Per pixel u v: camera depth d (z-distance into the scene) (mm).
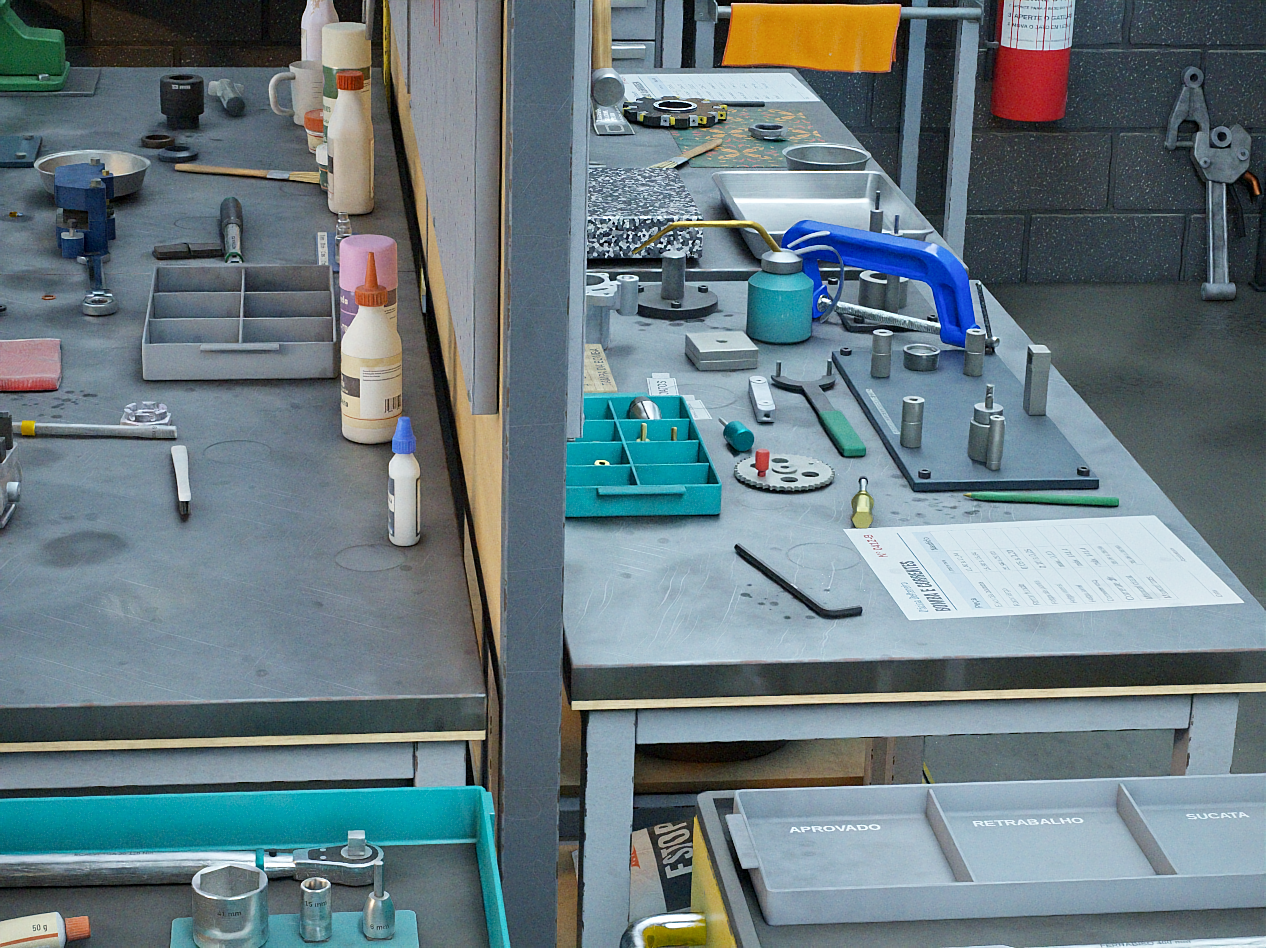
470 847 2058
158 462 2566
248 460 2578
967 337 2845
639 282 3192
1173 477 5277
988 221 6501
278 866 1990
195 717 2071
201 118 3950
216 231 3359
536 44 1925
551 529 2053
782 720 2207
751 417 2737
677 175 3444
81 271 3174
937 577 2343
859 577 2340
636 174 3443
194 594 2265
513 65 1928
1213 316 6335
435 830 2063
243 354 2797
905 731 2223
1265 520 5066
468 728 2102
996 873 1985
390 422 2626
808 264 3040
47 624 2197
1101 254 6565
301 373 2811
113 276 3158
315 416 2704
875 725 2218
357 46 3584
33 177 3593
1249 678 2225
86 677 2102
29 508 2442
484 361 2085
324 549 2368
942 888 1914
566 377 2014
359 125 3413
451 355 2737
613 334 2993
